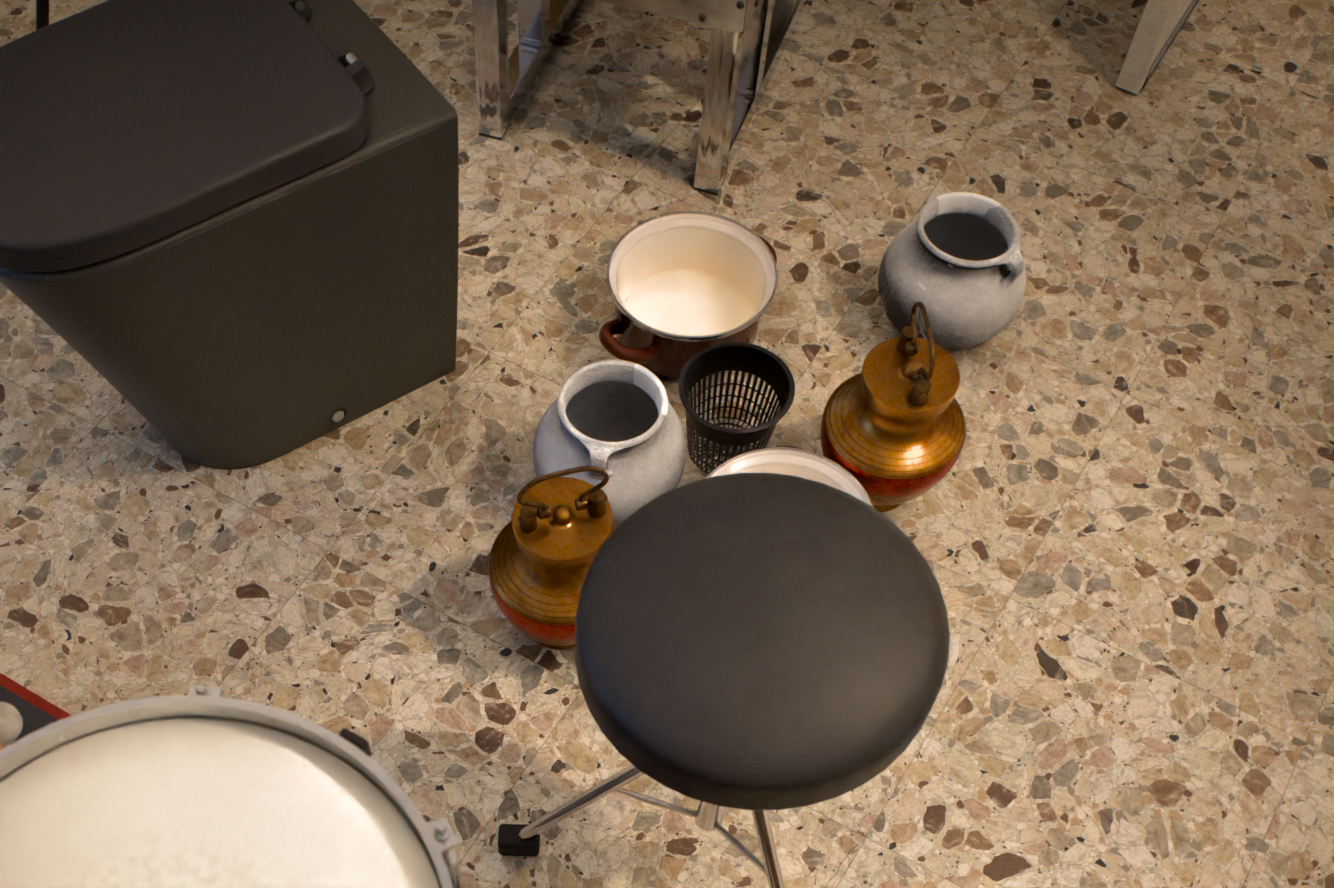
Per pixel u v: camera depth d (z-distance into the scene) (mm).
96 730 886
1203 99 2102
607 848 1613
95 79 1460
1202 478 1802
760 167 2047
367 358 1767
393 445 1857
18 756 869
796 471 1724
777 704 1112
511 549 1624
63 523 1819
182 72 1459
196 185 1387
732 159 2041
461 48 2172
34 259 1375
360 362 1767
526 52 2098
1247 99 2102
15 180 1400
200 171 1395
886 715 1105
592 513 1554
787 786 1103
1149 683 1682
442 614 1749
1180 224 1989
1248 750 1642
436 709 1694
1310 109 2092
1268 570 1743
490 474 1834
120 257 1408
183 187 1386
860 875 1591
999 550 1764
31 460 1862
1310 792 1618
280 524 1810
